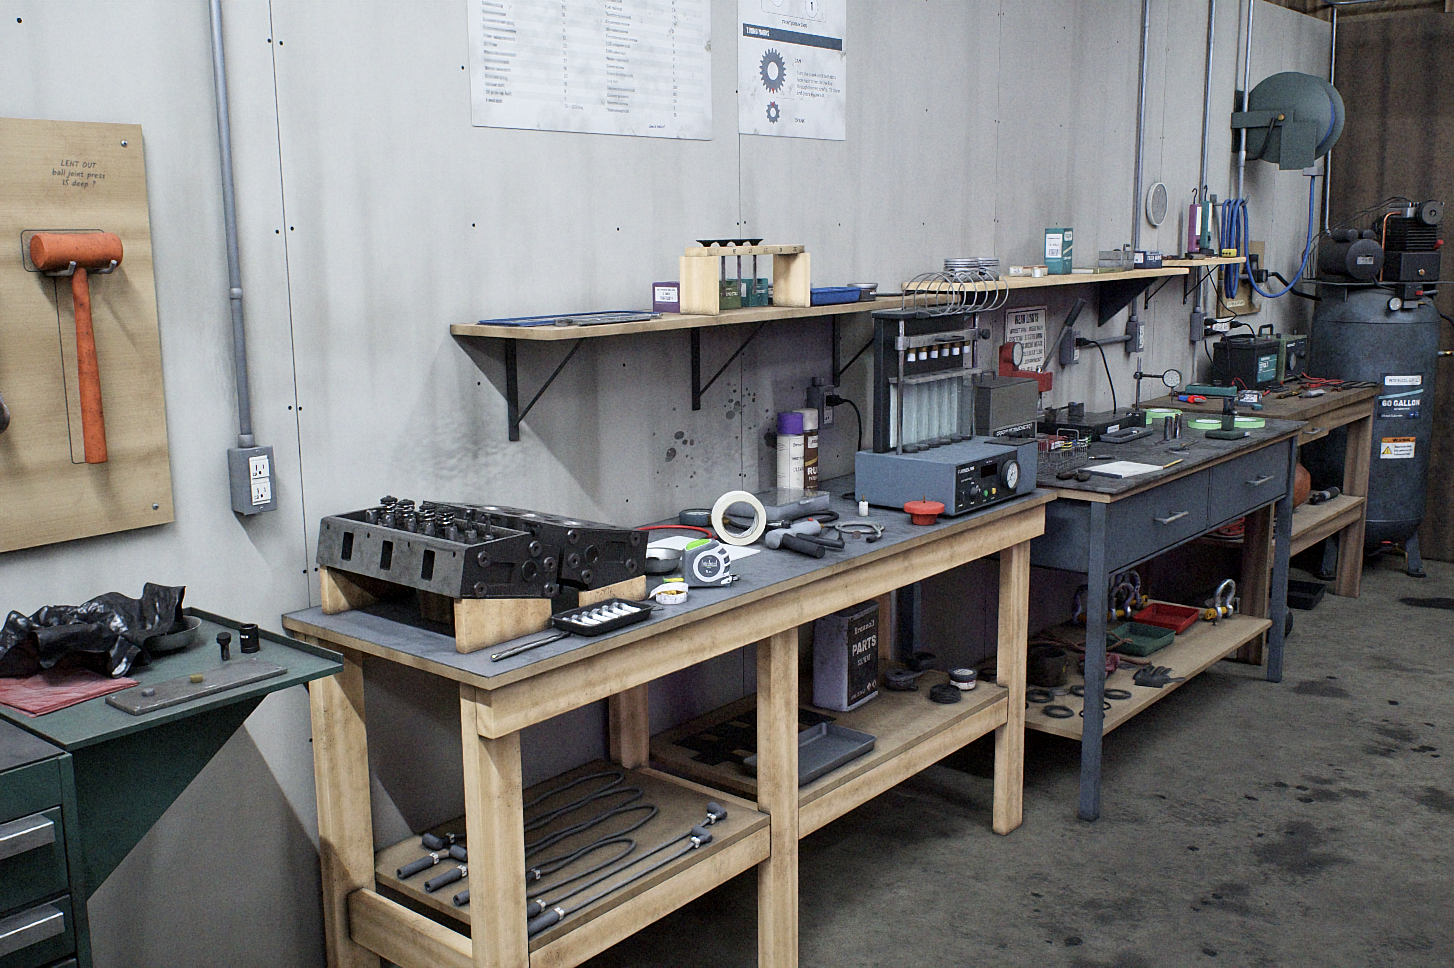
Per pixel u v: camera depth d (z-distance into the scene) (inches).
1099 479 141.57
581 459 115.74
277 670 75.12
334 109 94.06
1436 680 186.85
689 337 124.54
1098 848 137.80
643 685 120.21
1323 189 254.99
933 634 163.73
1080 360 185.87
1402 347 228.72
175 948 91.73
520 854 88.14
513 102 105.84
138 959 89.77
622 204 116.20
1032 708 152.62
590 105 112.01
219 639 77.15
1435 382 234.23
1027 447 132.20
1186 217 208.15
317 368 95.24
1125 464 148.29
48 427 80.86
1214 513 162.25
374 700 102.02
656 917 99.41
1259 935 120.72
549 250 110.46
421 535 88.39
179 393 87.70
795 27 131.20
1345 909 125.12
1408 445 231.96
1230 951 118.13
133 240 83.54
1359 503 222.81
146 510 86.03
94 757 68.72
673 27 118.44
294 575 95.62
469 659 84.62
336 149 94.52
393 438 100.78
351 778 97.42
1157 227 200.42
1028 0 164.70
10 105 78.07
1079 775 156.04
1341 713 174.75
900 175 147.81
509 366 108.24
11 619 76.95
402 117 98.36
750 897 128.52
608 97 113.46
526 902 95.15
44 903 64.45
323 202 94.19
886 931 122.07
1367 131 248.81
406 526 91.61
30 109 78.92
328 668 76.46
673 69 119.00
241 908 95.27
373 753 102.48
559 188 110.56
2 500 79.31
